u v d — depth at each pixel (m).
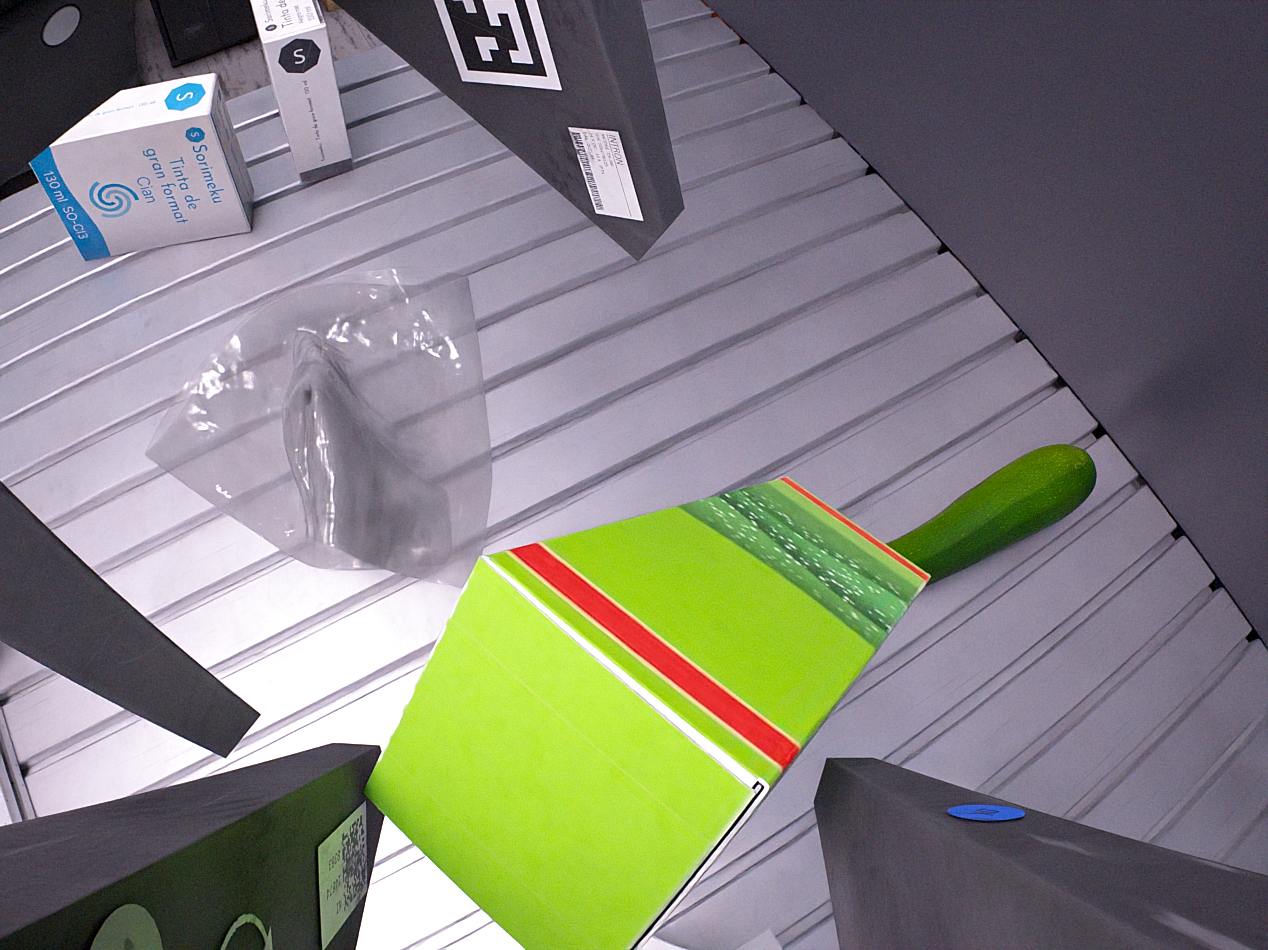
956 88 0.607
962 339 0.654
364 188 0.663
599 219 0.138
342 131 0.632
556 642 0.085
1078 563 0.574
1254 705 0.536
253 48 1.933
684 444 0.599
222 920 0.058
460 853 0.094
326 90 0.593
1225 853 0.494
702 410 0.599
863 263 0.678
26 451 0.529
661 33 0.792
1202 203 0.473
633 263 0.665
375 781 0.099
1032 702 0.525
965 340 0.654
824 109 0.750
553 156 0.132
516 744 0.089
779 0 0.728
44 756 0.447
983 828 0.070
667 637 0.094
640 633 0.092
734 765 0.078
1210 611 0.567
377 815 0.108
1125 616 0.559
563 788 0.086
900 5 0.613
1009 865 0.058
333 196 0.657
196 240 0.623
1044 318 0.638
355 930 0.095
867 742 0.504
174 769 0.451
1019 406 0.645
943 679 0.527
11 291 0.588
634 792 0.083
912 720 0.513
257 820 0.067
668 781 0.081
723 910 0.452
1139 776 0.506
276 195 0.658
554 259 0.647
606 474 0.575
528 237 0.655
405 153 0.685
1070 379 0.641
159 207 0.583
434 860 0.095
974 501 0.542
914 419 0.614
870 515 0.575
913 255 0.690
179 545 0.514
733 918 0.450
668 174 0.129
